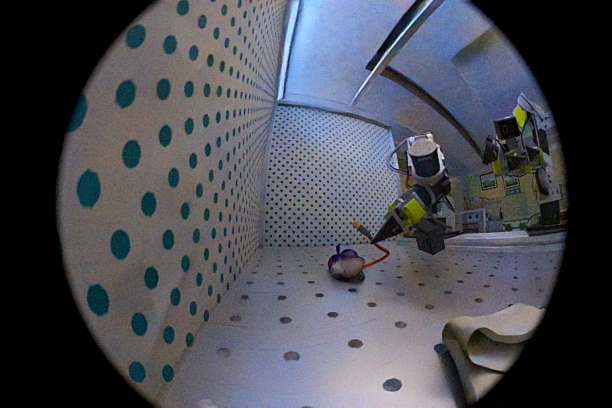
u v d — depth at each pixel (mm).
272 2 77
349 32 507
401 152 2161
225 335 75
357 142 754
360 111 1386
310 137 686
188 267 77
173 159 60
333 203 668
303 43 631
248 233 334
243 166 252
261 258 375
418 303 118
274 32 191
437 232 194
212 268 121
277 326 104
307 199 641
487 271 109
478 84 499
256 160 395
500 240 147
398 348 62
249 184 327
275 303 149
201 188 104
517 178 909
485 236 224
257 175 444
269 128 620
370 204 719
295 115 684
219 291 128
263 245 547
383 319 107
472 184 2362
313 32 533
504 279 60
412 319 93
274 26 166
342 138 732
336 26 470
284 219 606
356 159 734
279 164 630
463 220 1799
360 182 720
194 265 86
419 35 342
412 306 116
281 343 81
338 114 753
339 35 545
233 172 195
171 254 59
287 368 54
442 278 161
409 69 698
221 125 124
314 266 324
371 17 341
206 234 115
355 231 678
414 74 729
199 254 97
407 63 646
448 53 349
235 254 213
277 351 71
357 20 393
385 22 350
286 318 122
